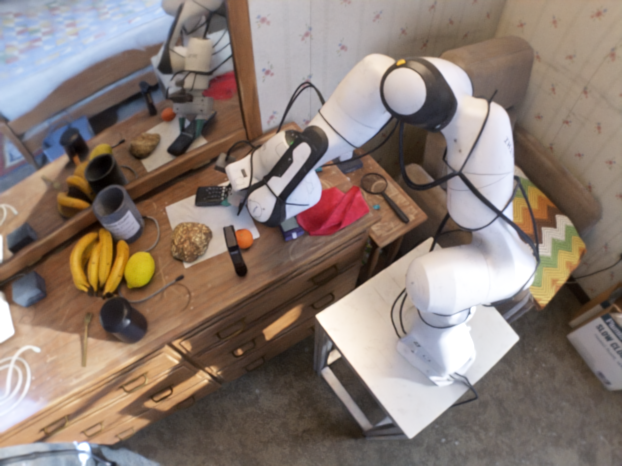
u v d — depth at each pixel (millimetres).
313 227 987
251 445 1400
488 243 584
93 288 880
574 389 1473
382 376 861
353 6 957
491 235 554
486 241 588
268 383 1541
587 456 1312
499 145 492
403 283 985
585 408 1421
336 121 641
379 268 1623
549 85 1332
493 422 1428
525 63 1122
